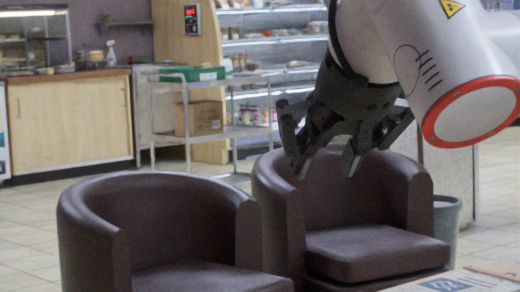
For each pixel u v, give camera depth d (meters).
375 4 0.794
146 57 9.704
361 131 0.967
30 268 5.590
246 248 3.639
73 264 3.261
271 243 3.849
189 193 3.731
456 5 0.755
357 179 4.280
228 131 7.183
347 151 1.028
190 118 6.897
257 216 3.646
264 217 3.866
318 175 4.269
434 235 4.526
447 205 4.532
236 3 9.537
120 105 8.938
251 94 9.434
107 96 8.850
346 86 0.890
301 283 3.861
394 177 4.182
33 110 8.392
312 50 10.642
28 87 8.349
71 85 8.594
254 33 10.174
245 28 10.093
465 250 5.592
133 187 3.694
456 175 6.039
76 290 3.269
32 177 8.489
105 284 3.188
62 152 8.588
